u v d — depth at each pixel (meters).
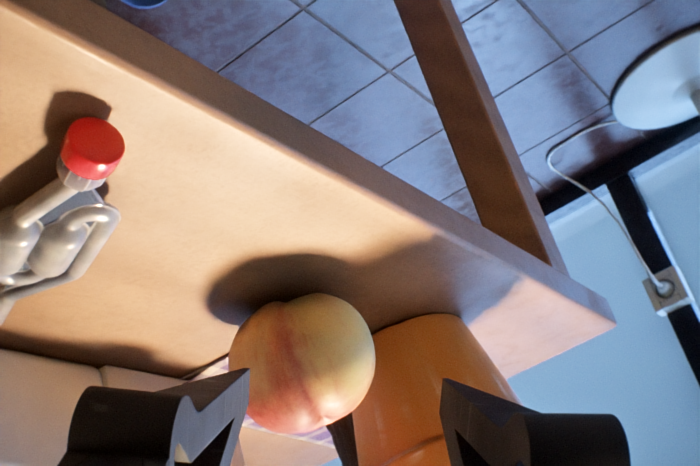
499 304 0.648
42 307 0.477
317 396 0.504
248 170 0.419
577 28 1.698
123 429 0.172
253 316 0.526
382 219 0.493
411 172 1.989
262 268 0.505
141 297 0.497
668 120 2.053
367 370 0.521
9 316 0.476
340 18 1.504
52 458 0.487
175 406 0.175
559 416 0.179
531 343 0.742
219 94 0.386
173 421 0.173
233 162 0.410
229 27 1.452
